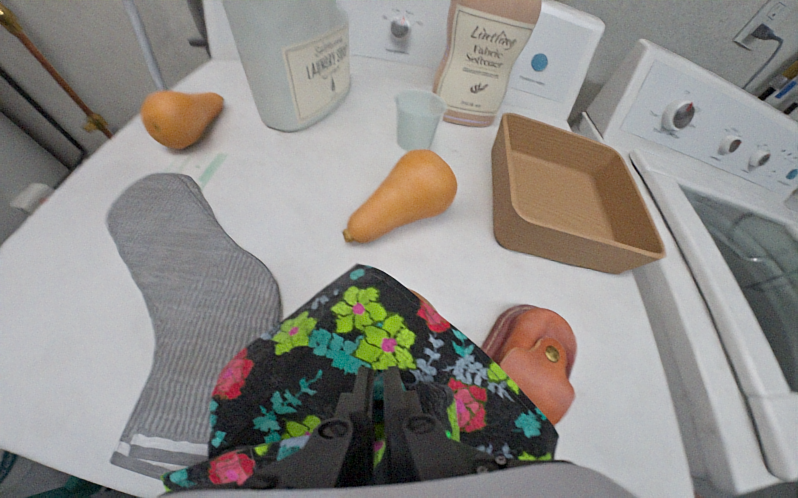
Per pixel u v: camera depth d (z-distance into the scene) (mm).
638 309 249
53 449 115
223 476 114
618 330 232
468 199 292
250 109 327
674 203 334
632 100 392
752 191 475
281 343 159
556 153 334
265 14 191
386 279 187
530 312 193
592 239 211
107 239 197
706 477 190
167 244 200
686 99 377
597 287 256
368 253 236
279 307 192
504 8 235
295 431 146
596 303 245
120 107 685
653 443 177
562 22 351
